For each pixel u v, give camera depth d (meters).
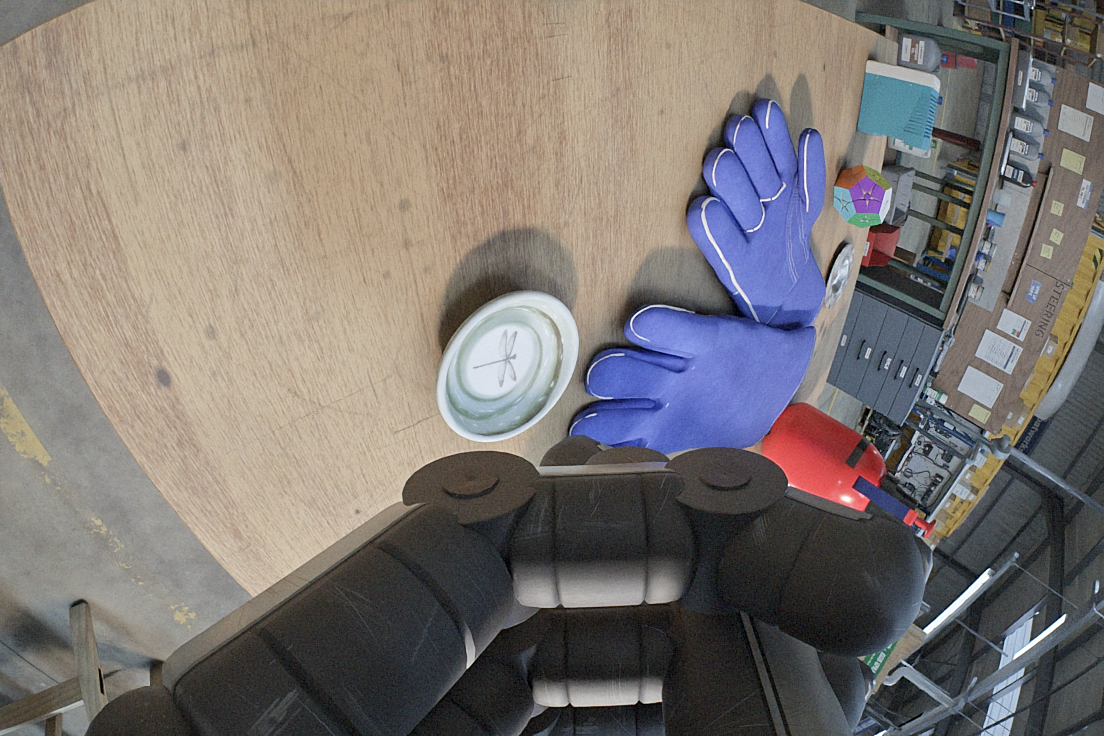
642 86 0.265
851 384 2.826
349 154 0.182
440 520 0.063
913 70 0.400
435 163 0.210
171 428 0.174
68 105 0.093
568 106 0.240
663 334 0.340
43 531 0.622
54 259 0.112
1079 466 5.782
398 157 0.197
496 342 0.273
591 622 0.080
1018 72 1.306
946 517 6.028
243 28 0.128
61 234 0.111
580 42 0.225
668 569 0.065
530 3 0.197
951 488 5.680
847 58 0.411
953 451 4.683
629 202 0.303
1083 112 1.318
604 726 0.084
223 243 0.162
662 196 0.320
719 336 0.387
